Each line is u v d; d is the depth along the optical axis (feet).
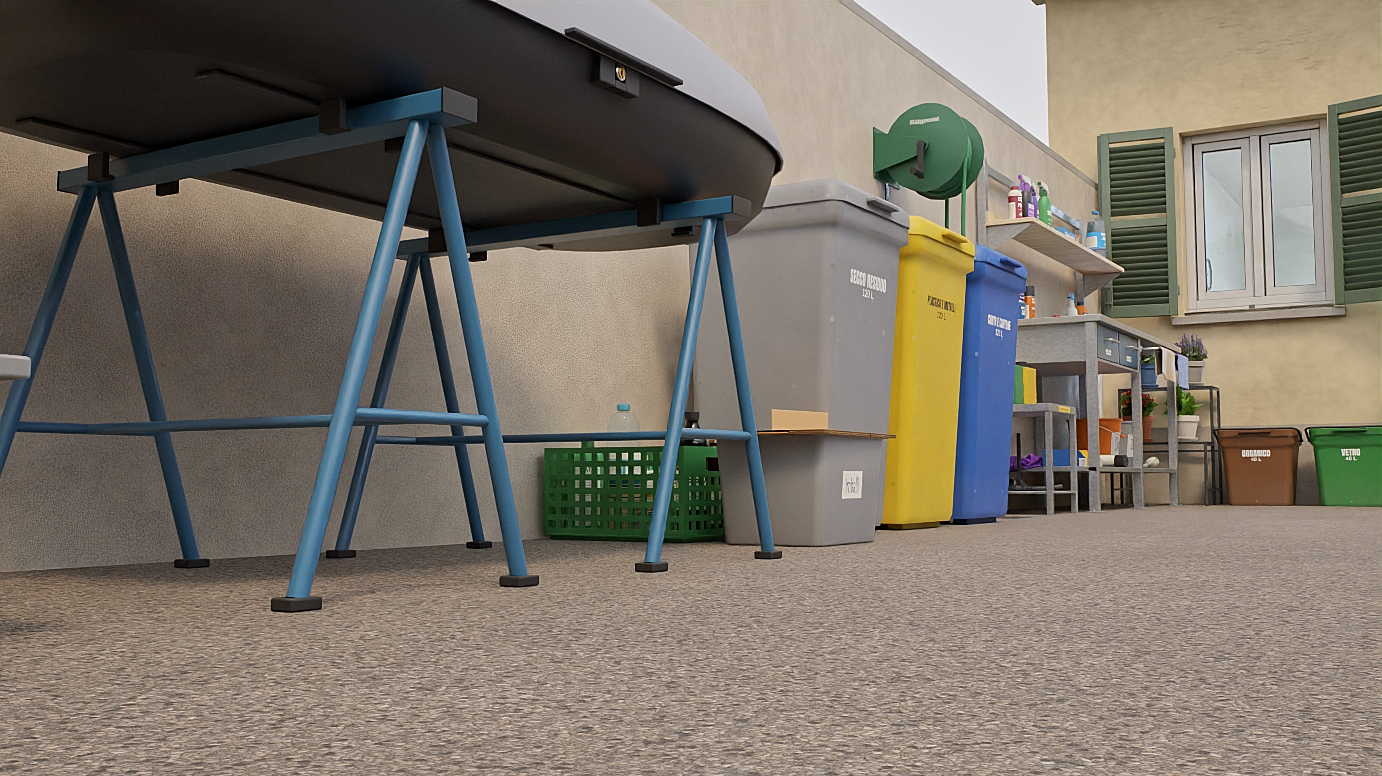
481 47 5.468
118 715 2.550
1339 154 23.154
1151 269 24.810
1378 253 22.581
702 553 8.184
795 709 2.621
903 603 4.863
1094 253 21.733
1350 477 21.775
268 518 7.959
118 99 5.330
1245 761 2.126
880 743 2.281
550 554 8.084
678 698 2.754
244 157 5.828
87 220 6.383
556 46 5.851
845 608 4.678
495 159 6.322
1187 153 25.158
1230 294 24.640
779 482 9.029
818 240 10.361
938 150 15.799
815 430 8.742
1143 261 24.858
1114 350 19.217
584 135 6.231
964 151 15.620
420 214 7.628
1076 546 8.975
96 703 2.687
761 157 7.740
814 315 10.365
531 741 2.301
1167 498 24.592
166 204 7.425
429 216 7.692
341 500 8.472
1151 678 3.018
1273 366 23.763
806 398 10.386
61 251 6.277
